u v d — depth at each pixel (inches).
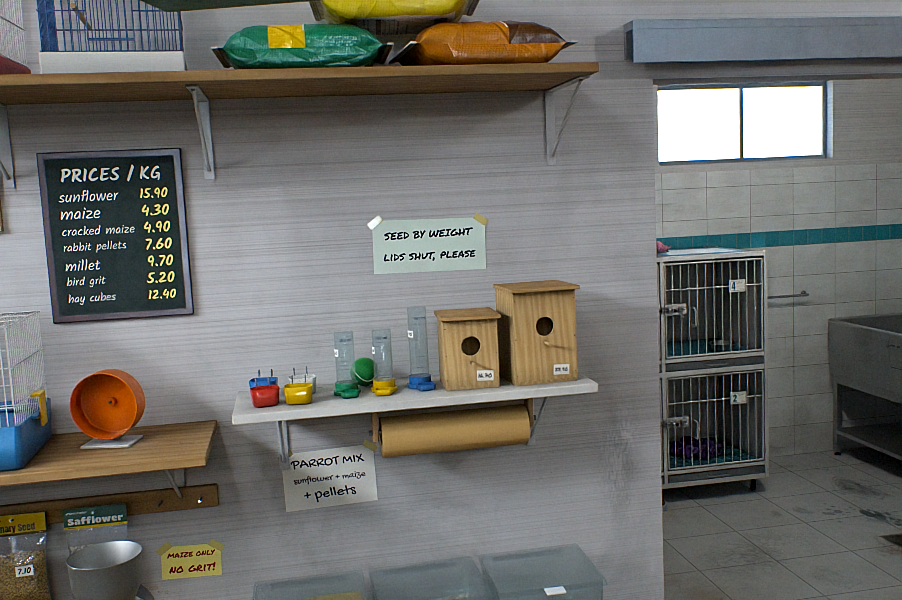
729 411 223.59
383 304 80.80
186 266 76.82
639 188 84.16
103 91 67.76
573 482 86.01
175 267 76.64
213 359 78.51
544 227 82.84
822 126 231.93
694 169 223.67
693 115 225.80
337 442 81.33
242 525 80.51
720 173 224.65
